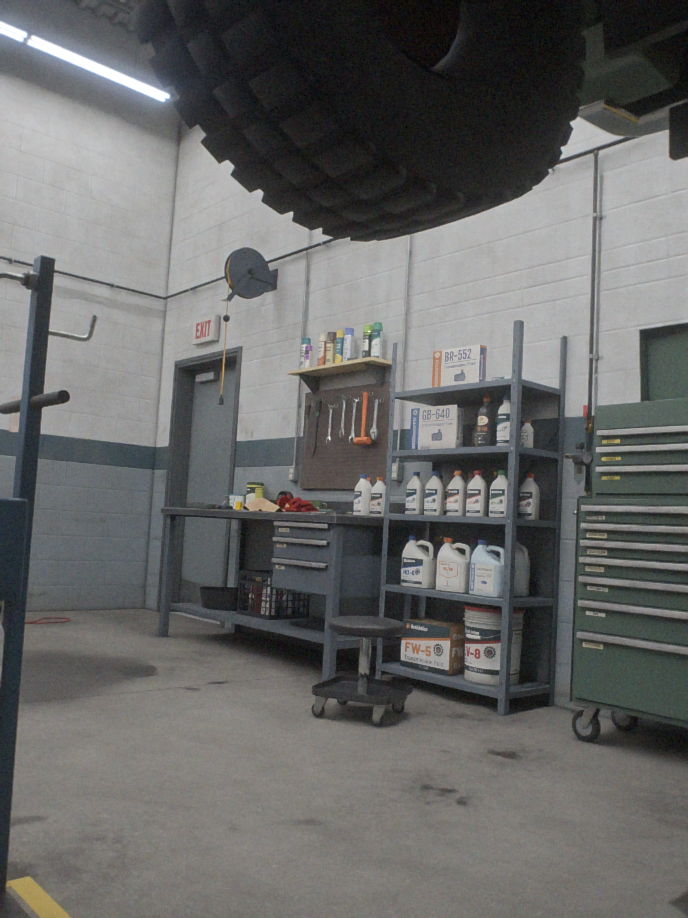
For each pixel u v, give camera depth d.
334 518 4.169
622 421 3.226
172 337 7.064
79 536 6.625
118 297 6.897
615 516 3.162
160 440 7.053
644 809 2.442
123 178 6.945
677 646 2.918
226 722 3.243
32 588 6.353
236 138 1.111
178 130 7.320
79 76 6.689
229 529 6.107
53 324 6.509
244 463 6.054
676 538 2.968
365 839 2.101
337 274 5.438
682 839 2.204
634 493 3.271
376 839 2.105
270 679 4.184
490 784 2.622
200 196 6.930
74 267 6.637
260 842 2.042
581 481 3.900
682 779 2.773
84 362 6.682
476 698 3.984
